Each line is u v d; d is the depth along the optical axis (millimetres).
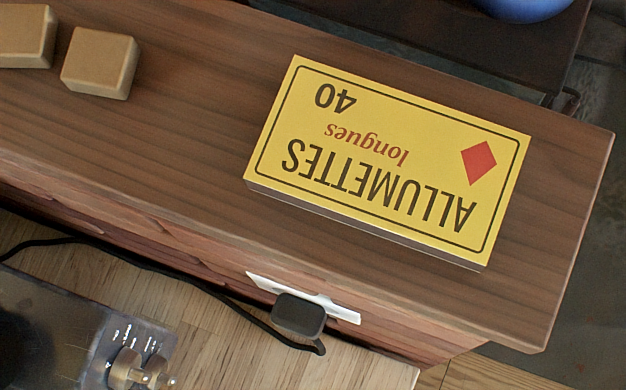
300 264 426
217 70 442
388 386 845
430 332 557
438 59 1148
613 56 1858
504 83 1142
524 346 412
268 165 408
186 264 767
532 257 416
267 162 408
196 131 436
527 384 1725
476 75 1152
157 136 436
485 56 1089
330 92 414
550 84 1078
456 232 398
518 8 1057
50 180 543
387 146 408
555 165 425
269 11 1203
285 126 411
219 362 856
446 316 413
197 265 741
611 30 1870
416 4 1107
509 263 416
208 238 513
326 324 833
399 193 403
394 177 404
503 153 405
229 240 440
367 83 415
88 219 704
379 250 420
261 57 443
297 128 411
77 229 870
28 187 637
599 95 1843
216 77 441
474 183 403
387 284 416
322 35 444
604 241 1776
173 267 868
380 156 407
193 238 544
